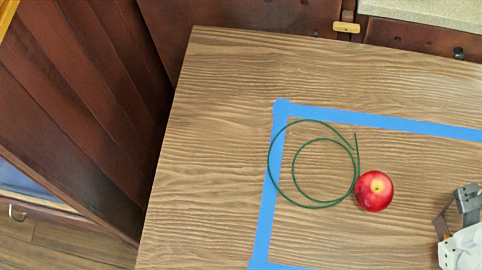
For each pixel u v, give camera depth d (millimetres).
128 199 1354
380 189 844
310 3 1070
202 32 1084
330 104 989
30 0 731
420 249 855
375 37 1141
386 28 1098
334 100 992
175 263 884
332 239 880
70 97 941
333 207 904
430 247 855
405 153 934
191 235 903
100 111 1102
